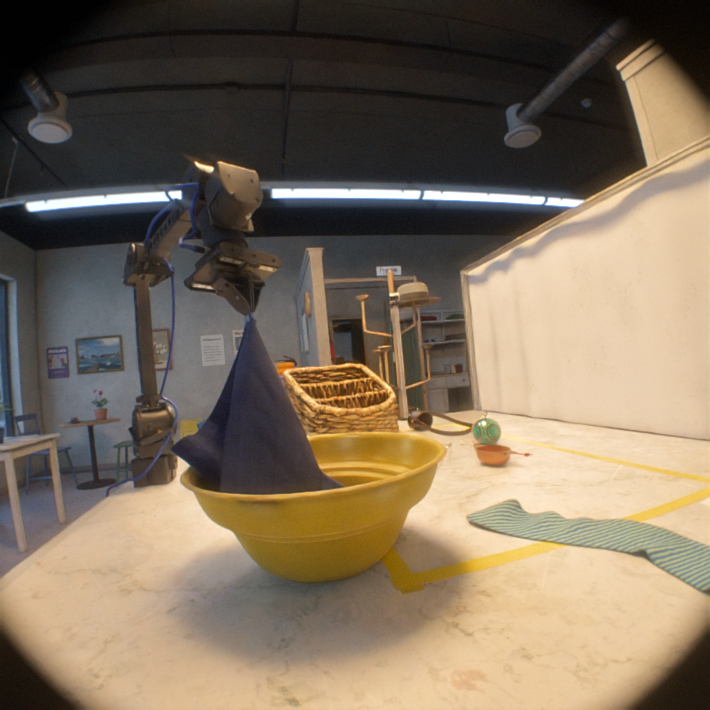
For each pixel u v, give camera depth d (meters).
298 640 0.317
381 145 4.108
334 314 5.591
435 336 5.913
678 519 0.447
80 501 3.456
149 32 2.049
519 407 1.528
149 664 0.286
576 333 1.178
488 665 0.265
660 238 0.863
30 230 4.622
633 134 3.958
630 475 0.646
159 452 0.867
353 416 1.155
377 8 2.331
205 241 0.527
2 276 4.086
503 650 0.279
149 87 2.799
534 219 6.380
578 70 2.306
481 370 1.763
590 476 0.674
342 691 0.254
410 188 3.834
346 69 2.919
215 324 5.237
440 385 5.157
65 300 4.824
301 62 2.794
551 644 0.276
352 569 0.396
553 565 0.396
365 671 0.274
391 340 4.563
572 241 1.158
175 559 0.492
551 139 4.114
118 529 0.609
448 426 1.402
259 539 0.368
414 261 5.883
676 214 0.815
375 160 4.417
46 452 3.810
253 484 0.434
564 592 0.343
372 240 5.753
